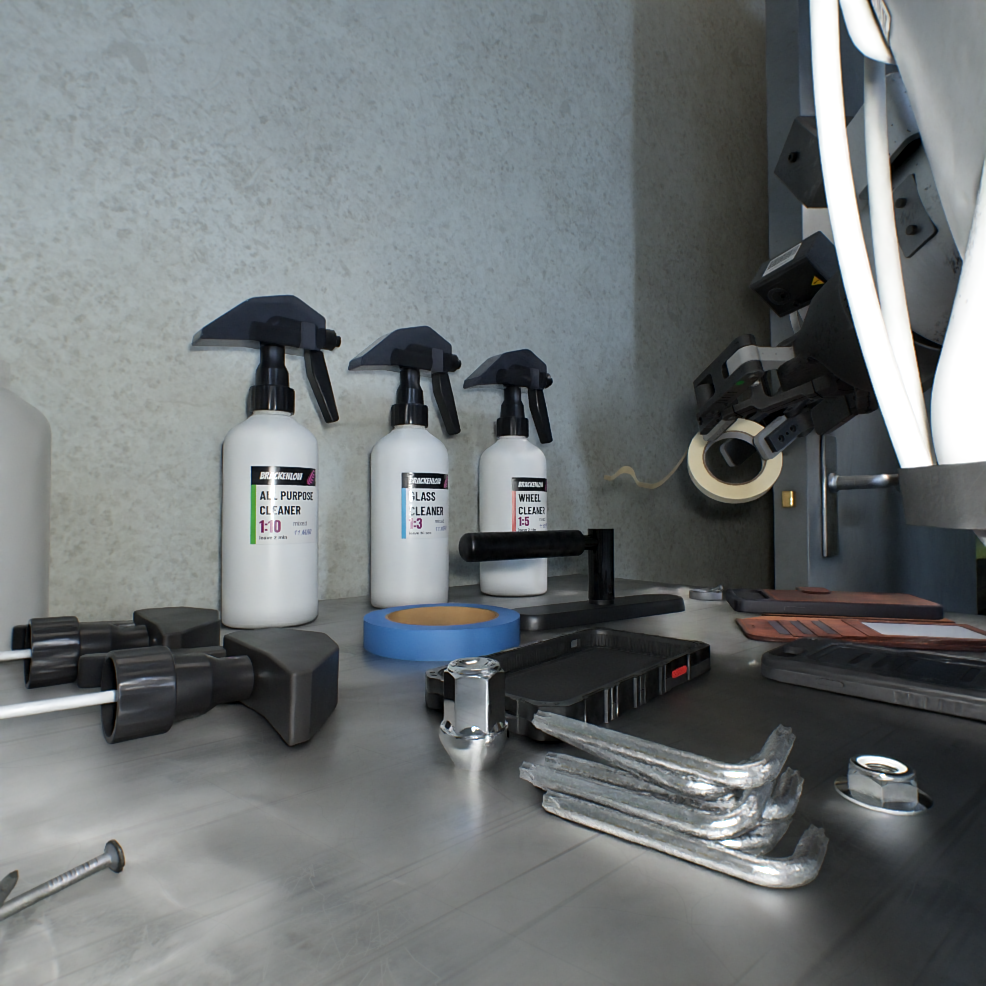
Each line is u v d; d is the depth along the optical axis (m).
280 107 0.592
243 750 0.224
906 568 0.969
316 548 0.486
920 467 0.155
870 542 0.856
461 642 0.358
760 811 0.151
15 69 0.461
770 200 0.749
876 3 0.145
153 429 0.515
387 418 0.660
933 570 1.078
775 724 0.249
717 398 0.373
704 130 1.092
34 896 0.134
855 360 0.314
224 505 0.464
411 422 0.555
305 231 0.605
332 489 0.617
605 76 0.915
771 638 0.404
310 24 0.614
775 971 0.116
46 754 0.221
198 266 0.541
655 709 0.268
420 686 0.305
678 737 0.235
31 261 0.464
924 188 0.242
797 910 0.133
